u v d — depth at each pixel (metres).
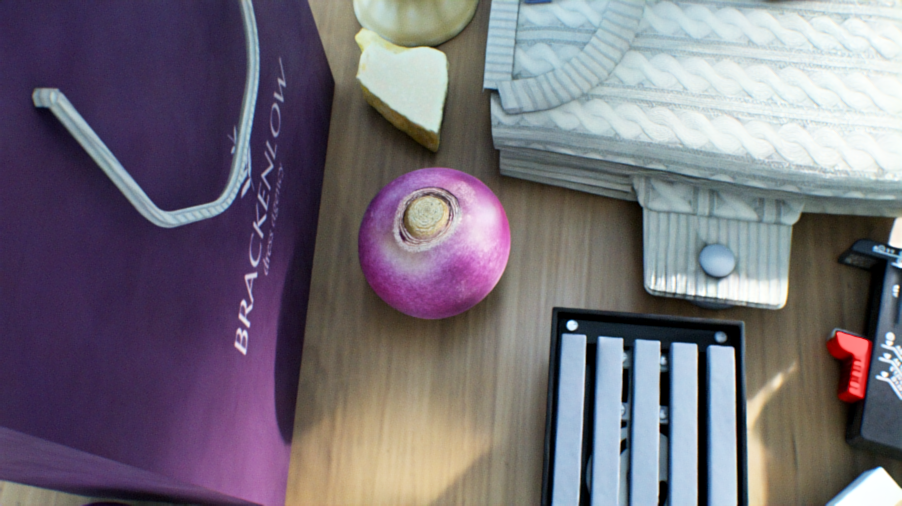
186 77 0.280
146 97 0.250
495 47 0.460
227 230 0.327
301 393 0.447
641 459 0.366
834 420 0.422
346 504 0.424
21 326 0.188
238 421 0.348
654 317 0.388
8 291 0.183
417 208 0.405
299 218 0.439
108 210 0.229
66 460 0.257
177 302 0.280
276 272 0.399
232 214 0.332
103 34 0.222
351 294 0.465
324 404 0.444
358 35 0.499
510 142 0.448
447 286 0.402
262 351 0.380
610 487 0.362
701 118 0.432
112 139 0.230
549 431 0.372
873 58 0.437
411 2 0.500
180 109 0.276
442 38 0.518
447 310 0.414
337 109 0.509
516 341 0.449
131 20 0.238
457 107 0.504
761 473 0.416
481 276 0.408
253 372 0.367
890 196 0.418
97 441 0.225
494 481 0.424
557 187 0.480
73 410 0.212
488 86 0.451
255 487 0.375
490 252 0.407
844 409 0.424
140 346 0.252
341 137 0.502
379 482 0.427
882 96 0.431
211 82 0.304
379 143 0.499
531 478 0.423
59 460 0.260
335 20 0.533
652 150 0.430
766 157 0.423
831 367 0.432
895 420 0.400
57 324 0.204
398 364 0.449
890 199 0.427
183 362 0.286
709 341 0.389
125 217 0.239
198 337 0.300
